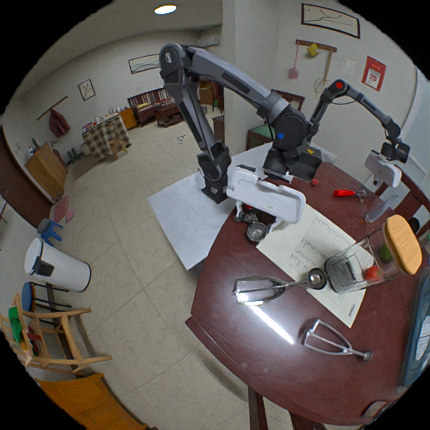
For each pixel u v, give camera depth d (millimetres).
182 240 389
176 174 1686
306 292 268
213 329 235
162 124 2930
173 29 1490
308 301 256
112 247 1126
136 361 629
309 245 330
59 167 1723
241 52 714
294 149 224
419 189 283
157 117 2695
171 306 880
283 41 690
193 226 415
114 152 1956
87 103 1810
